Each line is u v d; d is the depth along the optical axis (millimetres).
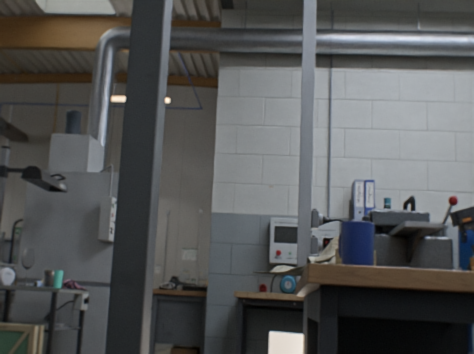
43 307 4311
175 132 17610
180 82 17727
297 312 5305
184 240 17013
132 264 2304
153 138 2388
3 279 3690
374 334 2317
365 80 5633
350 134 5552
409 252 1636
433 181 5411
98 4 14221
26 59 17387
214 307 5373
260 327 5308
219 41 5565
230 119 5675
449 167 5422
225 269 5426
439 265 1647
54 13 14508
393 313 1332
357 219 5111
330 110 5581
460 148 5445
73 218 4411
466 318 1317
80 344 4053
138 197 2350
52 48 14412
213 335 5330
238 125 5660
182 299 5845
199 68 17347
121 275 2300
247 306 5281
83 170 4837
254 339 5295
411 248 1611
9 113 18158
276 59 5744
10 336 3406
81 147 4874
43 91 18194
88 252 4356
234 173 5579
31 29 14449
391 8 5682
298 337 4225
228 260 5438
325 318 1337
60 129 17928
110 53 5652
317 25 5771
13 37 14451
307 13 2918
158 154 2445
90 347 4232
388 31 5454
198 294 5802
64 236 4392
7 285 3628
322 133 5577
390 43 5419
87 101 18017
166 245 17031
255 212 5496
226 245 5464
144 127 2399
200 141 17497
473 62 5578
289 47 5528
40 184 4081
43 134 17945
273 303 4695
